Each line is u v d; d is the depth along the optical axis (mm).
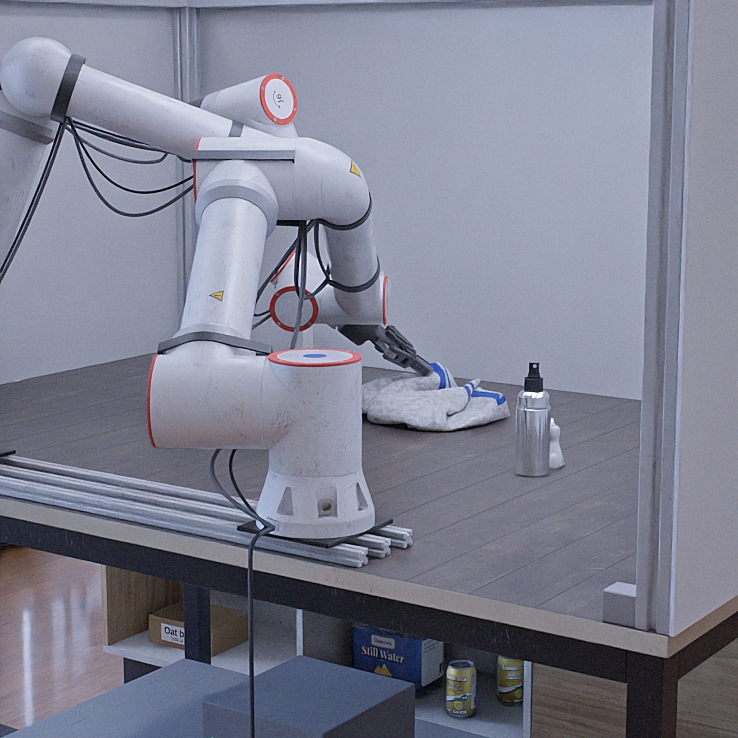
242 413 2038
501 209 3131
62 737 3248
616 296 3021
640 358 3011
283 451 2053
